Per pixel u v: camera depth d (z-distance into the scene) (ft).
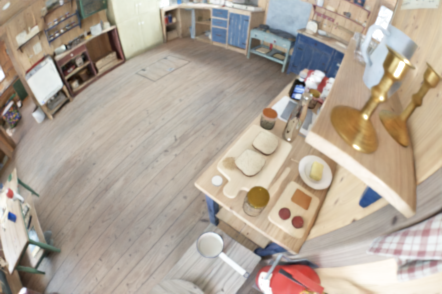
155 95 6.960
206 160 5.340
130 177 4.858
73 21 4.659
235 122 6.255
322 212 1.896
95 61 7.816
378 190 0.568
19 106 7.064
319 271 1.862
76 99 7.010
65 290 2.581
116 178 4.796
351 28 5.700
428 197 0.411
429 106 0.551
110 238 3.819
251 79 7.924
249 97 7.108
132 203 4.439
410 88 0.851
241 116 6.442
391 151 0.636
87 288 2.874
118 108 6.496
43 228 3.422
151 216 4.306
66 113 6.404
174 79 7.666
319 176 2.138
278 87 7.733
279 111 2.938
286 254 2.100
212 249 2.651
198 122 6.161
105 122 6.041
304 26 7.274
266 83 7.831
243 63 8.843
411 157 0.635
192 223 4.312
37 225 3.007
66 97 6.695
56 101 6.324
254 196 1.729
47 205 3.896
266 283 1.804
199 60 8.834
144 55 9.427
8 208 2.040
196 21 9.463
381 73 0.791
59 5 3.191
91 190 4.483
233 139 5.830
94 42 7.094
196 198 4.684
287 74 8.576
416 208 0.472
